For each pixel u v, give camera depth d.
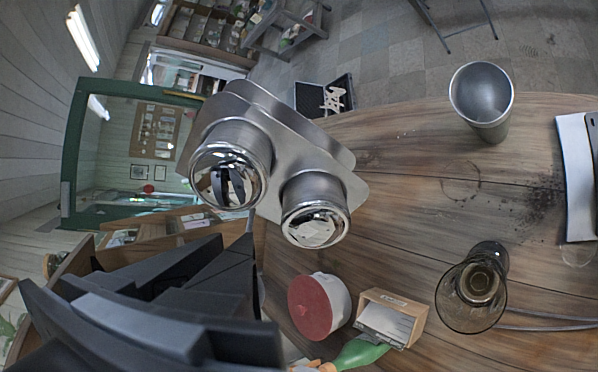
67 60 0.937
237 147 0.099
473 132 0.309
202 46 3.040
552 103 0.173
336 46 1.927
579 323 0.088
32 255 0.423
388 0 1.374
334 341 0.517
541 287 0.179
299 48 2.505
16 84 0.369
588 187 0.121
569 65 0.373
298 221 0.127
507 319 0.216
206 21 3.027
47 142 0.990
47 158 1.030
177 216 1.164
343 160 0.189
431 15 1.080
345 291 0.512
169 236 0.726
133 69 2.637
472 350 0.251
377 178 0.486
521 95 0.223
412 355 0.349
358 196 0.158
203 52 3.249
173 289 0.052
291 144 0.130
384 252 0.454
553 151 0.183
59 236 0.704
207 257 0.107
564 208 0.165
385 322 0.378
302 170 0.142
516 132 0.240
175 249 0.096
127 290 0.051
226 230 0.865
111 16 1.423
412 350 0.353
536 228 0.207
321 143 0.178
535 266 0.198
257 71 3.628
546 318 0.153
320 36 2.155
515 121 0.240
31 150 0.749
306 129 0.169
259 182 0.111
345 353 0.360
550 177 0.190
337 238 0.138
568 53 0.350
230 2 3.312
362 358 0.344
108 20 1.402
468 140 0.317
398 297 0.398
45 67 0.643
